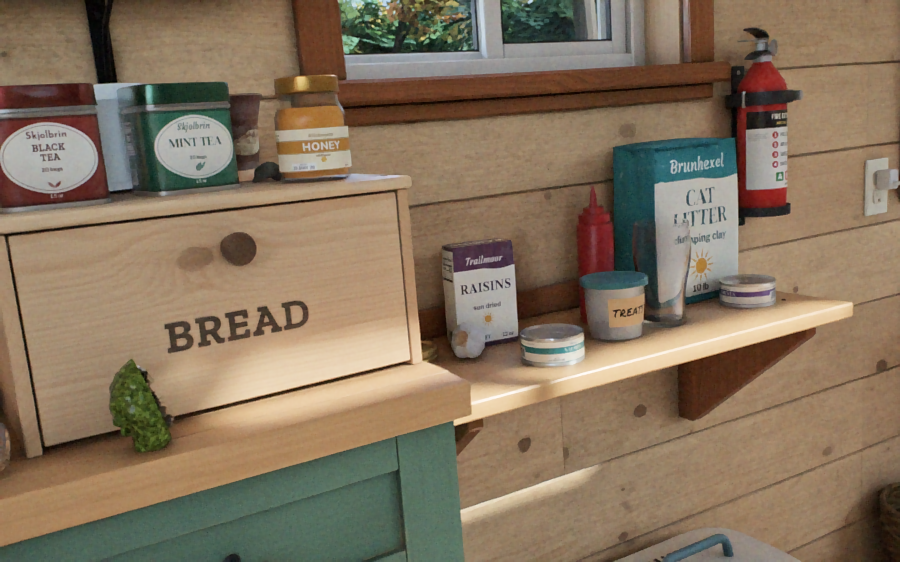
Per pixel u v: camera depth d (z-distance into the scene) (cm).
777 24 165.8
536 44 150.3
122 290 73.0
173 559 72.7
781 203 158.5
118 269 72.6
